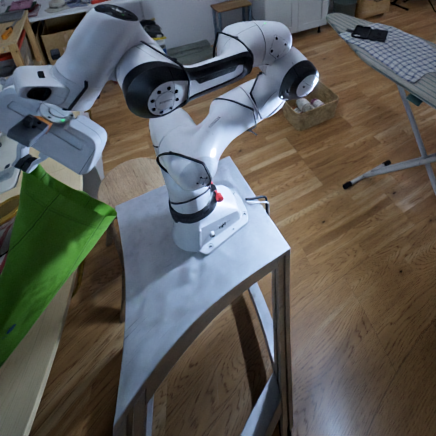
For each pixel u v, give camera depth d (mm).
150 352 735
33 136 476
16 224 578
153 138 800
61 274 647
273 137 2182
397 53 1434
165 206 1003
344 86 2664
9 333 618
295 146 2105
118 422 702
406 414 1201
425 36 3394
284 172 1926
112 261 1501
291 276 1412
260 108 840
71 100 521
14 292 598
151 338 747
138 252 879
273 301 994
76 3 2359
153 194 1043
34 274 608
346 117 2334
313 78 808
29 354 739
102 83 554
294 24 3271
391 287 1384
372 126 2243
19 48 1853
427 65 1339
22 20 1941
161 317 766
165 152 729
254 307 1242
